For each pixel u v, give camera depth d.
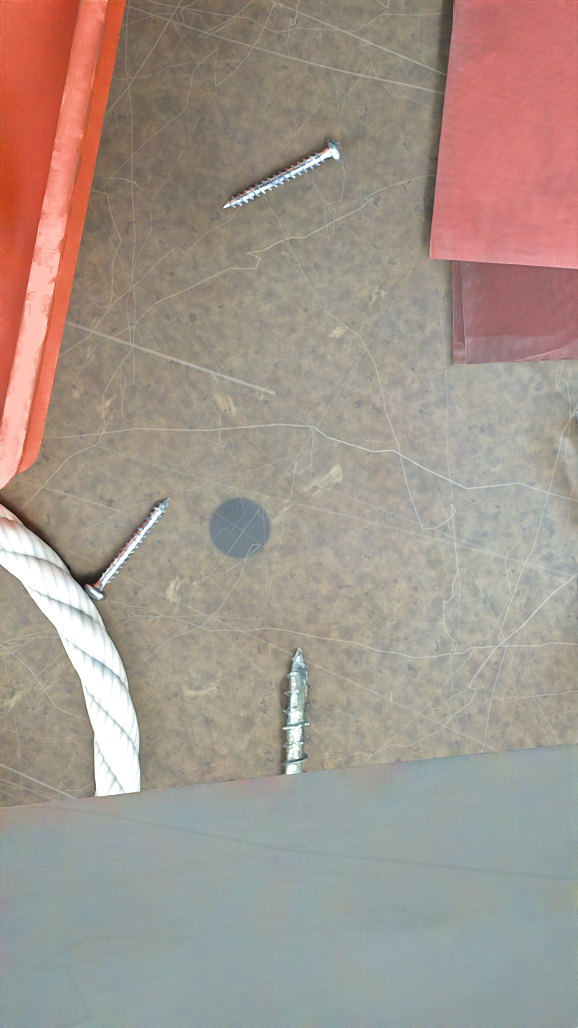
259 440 0.351
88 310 0.351
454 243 0.339
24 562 0.346
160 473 0.354
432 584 0.352
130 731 0.351
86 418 0.354
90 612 0.349
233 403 0.351
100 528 0.356
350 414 0.349
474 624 0.352
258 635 0.356
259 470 0.352
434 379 0.347
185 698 0.358
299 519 0.352
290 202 0.346
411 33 0.341
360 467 0.350
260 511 0.353
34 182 0.345
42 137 0.344
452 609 0.352
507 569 0.350
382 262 0.346
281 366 0.349
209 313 0.349
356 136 0.343
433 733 0.355
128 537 0.356
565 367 0.345
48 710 0.361
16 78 0.343
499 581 0.351
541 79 0.334
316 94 0.343
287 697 0.357
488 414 0.347
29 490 0.356
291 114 0.344
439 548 0.351
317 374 0.349
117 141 0.347
